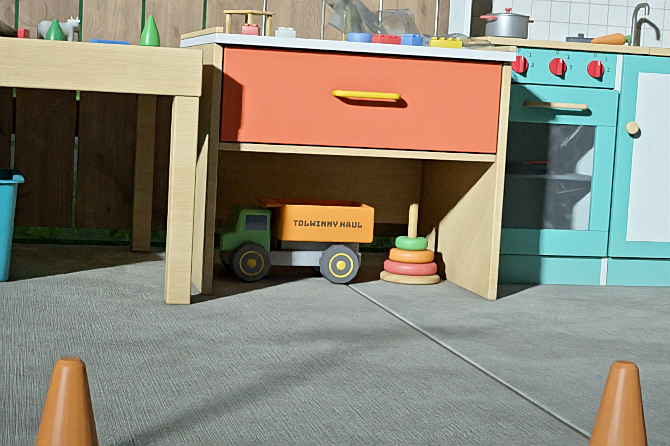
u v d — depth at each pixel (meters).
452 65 2.652
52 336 2.090
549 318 2.533
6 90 3.178
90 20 3.207
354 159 3.143
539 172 3.110
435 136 2.659
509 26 3.006
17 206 3.213
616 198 3.011
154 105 3.149
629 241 3.030
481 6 3.208
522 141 3.270
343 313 2.460
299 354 2.056
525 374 2.000
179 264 2.446
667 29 3.329
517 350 2.189
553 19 3.255
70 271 2.799
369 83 2.615
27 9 3.170
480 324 2.423
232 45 2.643
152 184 3.169
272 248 2.860
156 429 1.566
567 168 3.240
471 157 2.692
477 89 2.669
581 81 2.977
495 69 2.674
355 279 2.916
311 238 2.793
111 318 2.276
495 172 2.704
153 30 2.591
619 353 2.213
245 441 1.535
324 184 3.132
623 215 3.019
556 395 1.868
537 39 3.251
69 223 3.246
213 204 2.567
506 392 1.869
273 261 2.815
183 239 2.443
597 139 2.985
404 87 2.633
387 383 1.885
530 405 1.797
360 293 2.737
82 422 1.058
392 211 3.178
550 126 3.283
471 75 2.663
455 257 2.929
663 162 3.027
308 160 3.117
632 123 2.970
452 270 2.946
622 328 2.465
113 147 3.252
